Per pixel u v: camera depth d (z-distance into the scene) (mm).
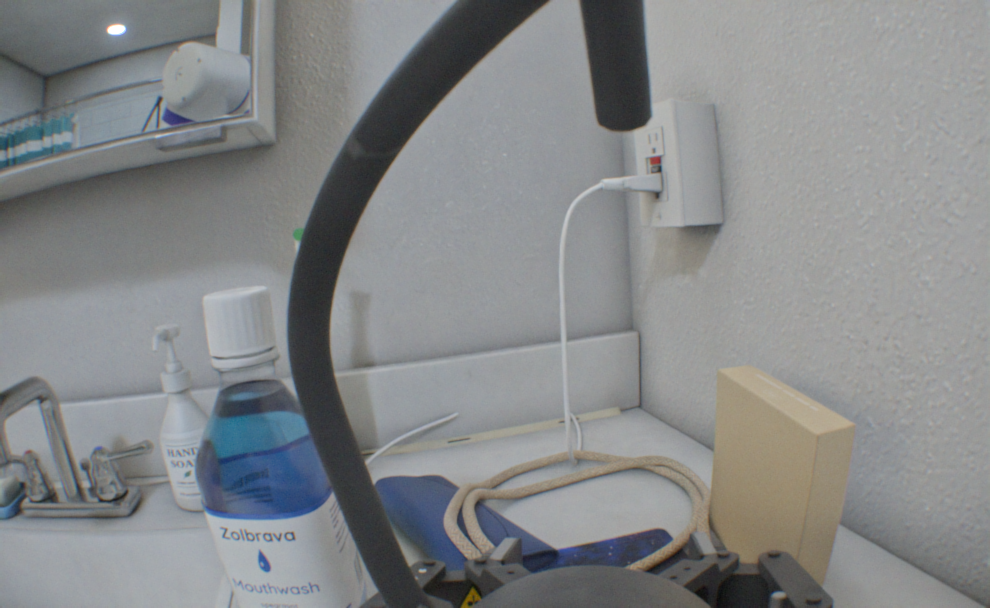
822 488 246
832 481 245
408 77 53
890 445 306
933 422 269
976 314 234
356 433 572
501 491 454
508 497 457
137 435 498
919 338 280
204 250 517
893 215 290
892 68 262
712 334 514
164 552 395
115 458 421
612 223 644
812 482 244
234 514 241
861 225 320
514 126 594
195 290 520
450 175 582
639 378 662
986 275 224
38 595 351
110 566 378
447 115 572
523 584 107
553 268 631
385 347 588
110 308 491
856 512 336
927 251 267
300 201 541
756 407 309
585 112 615
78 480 411
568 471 513
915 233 275
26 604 346
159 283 506
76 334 480
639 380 662
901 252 288
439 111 568
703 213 468
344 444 78
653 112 472
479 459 557
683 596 100
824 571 257
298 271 71
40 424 456
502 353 607
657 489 458
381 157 60
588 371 639
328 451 77
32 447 454
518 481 501
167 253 505
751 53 392
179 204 501
